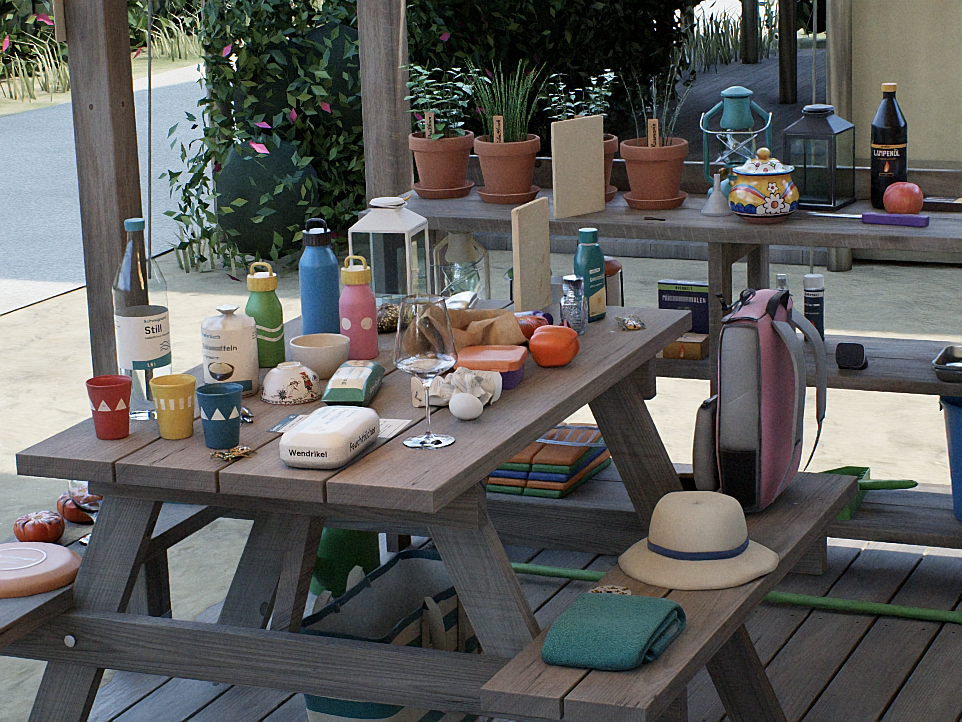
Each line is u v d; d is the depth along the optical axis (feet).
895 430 21.517
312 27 29.494
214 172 27.928
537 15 33.953
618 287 18.247
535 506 15.237
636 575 13.424
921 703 15.413
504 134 18.355
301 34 29.052
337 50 28.790
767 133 17.615
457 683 12.692
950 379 16.699
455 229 17.760
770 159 17.038
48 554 13.914
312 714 13.862
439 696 12.753
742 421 14.150
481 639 12.710
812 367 17.247
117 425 12.847
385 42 19.230
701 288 18.090
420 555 15.067
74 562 13.821
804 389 14.217
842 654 16.281
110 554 13.492
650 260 28.874
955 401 17.452
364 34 19.284
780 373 14.288
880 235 16.542
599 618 12.373
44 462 12.634
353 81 28.440
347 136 28.398
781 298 14.461
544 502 15.230
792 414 14.500
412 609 15.116
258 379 13.672
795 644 16.492
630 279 27.872
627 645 12.077
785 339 14.148
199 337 25.912
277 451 12.545
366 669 12.887
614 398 14.722
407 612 15.094
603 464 18.781
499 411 13.137
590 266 14.965
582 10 36.266
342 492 11.986
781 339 14.326
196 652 13.282
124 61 15.588
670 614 12.495
